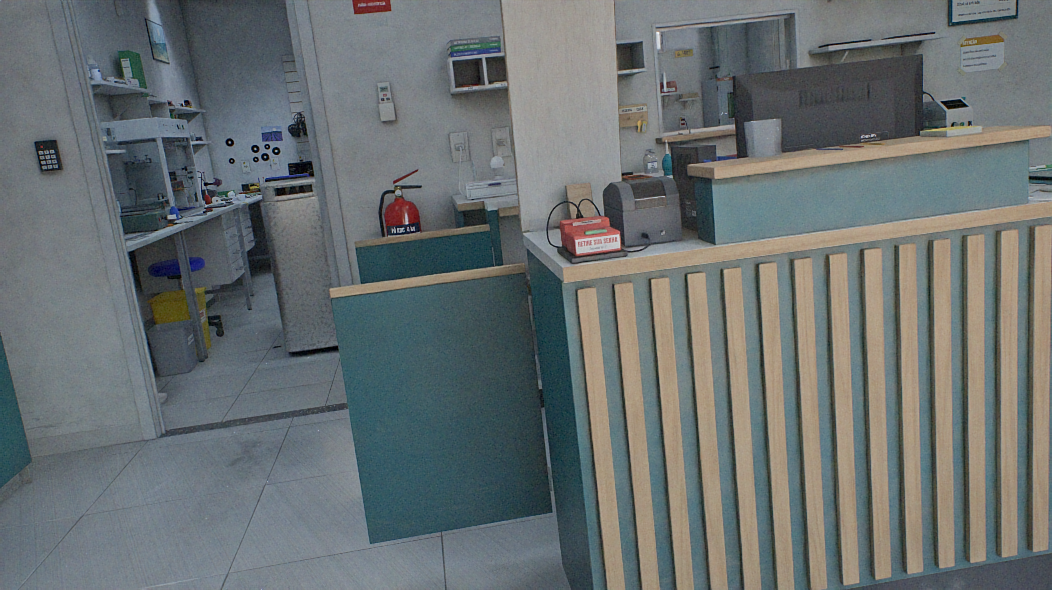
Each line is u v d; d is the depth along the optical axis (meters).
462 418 2.131
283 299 4.596
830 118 1.810
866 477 1.732
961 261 1.671
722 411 1.657
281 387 4.114
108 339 3.457
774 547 1.720
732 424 1.655
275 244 4.533
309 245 4.557
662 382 1.611
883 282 1.656
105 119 5.658
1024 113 3.863
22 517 2.901
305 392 3.985
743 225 1.570
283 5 8.245
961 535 1.791
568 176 2.027
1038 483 1.776
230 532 2.595
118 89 5.418
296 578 2.272
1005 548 1.795
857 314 1.660
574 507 1.800
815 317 1.649
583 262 1.545
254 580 2.288
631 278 1.578
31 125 3.267
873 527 1.740
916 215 1.617
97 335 3.448
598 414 1.604
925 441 1.736
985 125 3.846
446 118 3.488
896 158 1.589
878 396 1.684
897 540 1.771
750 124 1.798
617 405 1.622
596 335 1.574
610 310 1.584
